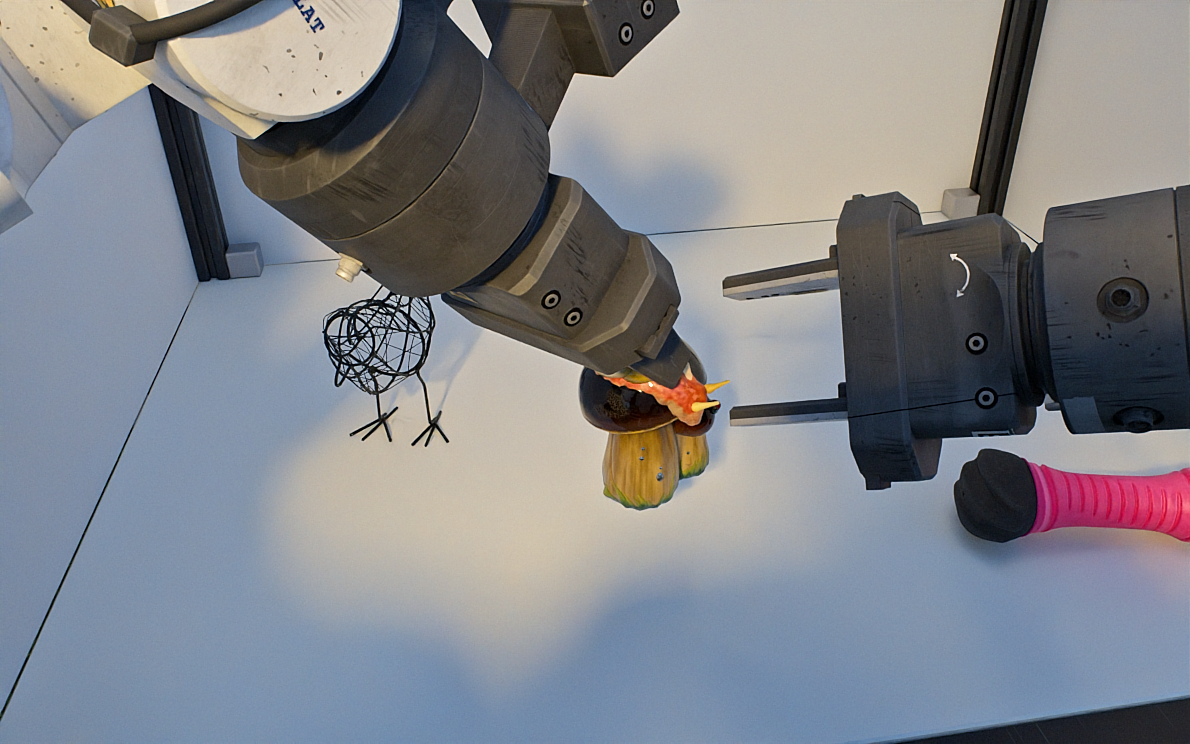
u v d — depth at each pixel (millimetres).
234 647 545
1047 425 718
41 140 290
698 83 961
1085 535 613
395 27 259
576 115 958
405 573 594
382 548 614
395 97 290
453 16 892
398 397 767
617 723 496
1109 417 345
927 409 376
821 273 411
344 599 576
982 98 1017
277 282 952
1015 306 353
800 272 417
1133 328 322
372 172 296
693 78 958
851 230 393
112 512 650
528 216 339
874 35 964
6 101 280
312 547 616
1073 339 333
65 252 646
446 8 315
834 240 1015
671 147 991
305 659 536
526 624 556
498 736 490
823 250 994
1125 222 333
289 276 963
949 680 516
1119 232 332
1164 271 318
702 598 571
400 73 291
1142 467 672
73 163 674
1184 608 557
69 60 296
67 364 632
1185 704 503
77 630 558
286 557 608
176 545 620
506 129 325
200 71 230
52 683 525
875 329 386
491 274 360
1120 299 323
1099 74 880
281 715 504
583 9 346
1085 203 356
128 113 798
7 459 541
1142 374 326
